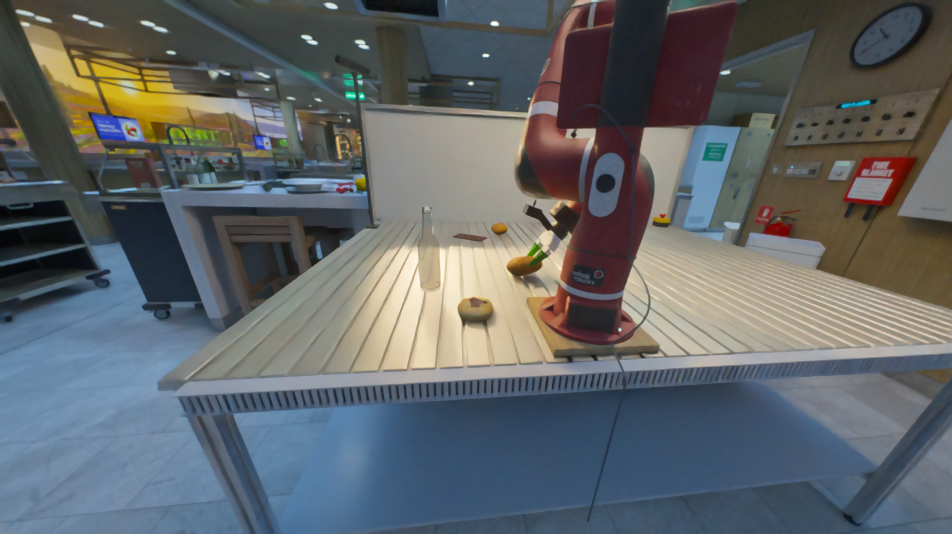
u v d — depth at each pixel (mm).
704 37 421
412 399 480
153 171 1726
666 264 1083
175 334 1825
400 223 1594
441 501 784
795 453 958
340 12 2150
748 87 4429
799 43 2138
